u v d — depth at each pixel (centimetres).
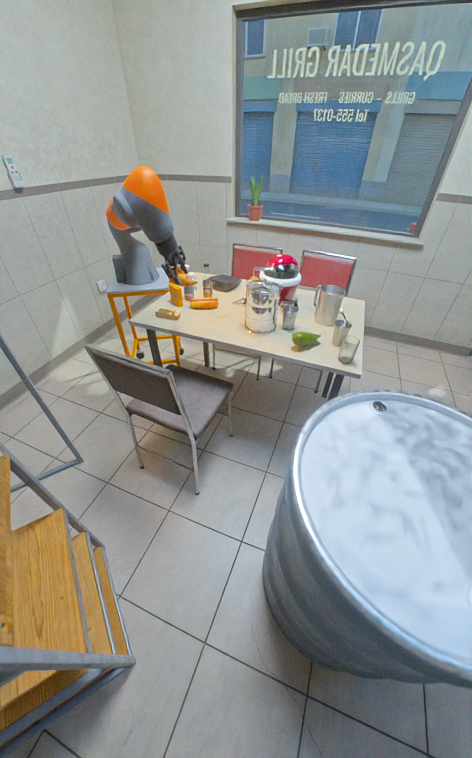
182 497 141.7
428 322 237.0
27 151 157.2
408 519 54.3
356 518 54.6
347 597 43.1
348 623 50.4
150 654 94.9
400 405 79.3
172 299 145.7
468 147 161.0
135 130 223.6
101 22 173.8
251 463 158.0
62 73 161.8
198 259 281.4
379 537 51.8
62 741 78.4
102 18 173.6
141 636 98.7
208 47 174.6
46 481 145.6
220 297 152.8
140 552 121.1
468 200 176.8
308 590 60.3
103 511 134.6
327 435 70.7
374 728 81.7
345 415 76.0
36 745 77.5
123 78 201.6
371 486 60.0
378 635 43.4
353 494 58.6
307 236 230.4
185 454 161.7
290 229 231.7
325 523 53.9
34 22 141.0
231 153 210.7
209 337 121.4
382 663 54.2
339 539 51.5
